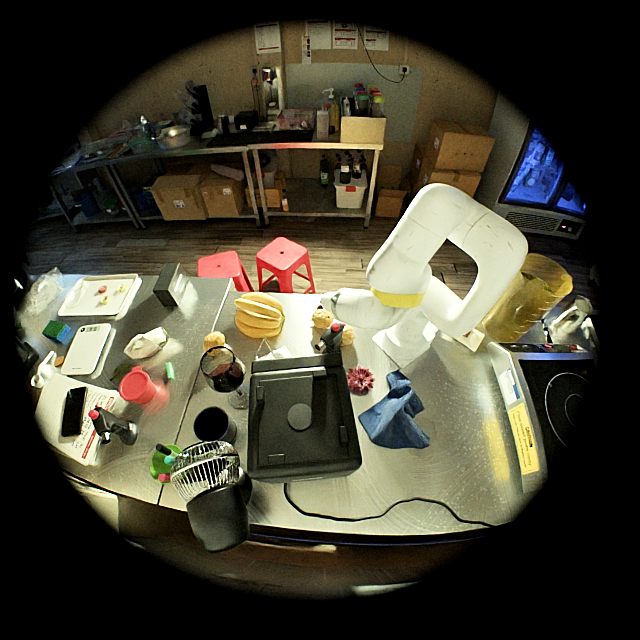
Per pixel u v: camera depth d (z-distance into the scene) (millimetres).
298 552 815
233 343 814
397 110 2344
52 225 2951
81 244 2583
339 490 560
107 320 887
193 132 2258
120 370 760
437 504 527
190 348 807
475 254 403
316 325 811
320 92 2286
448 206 354
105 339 818
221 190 2202
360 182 2293
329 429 452
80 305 934
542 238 2396
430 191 363
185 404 695
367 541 1053
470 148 1887
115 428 584
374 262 444
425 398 685
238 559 612
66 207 2704
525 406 557
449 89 2112
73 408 648
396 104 2301
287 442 440
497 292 412
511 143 1881
